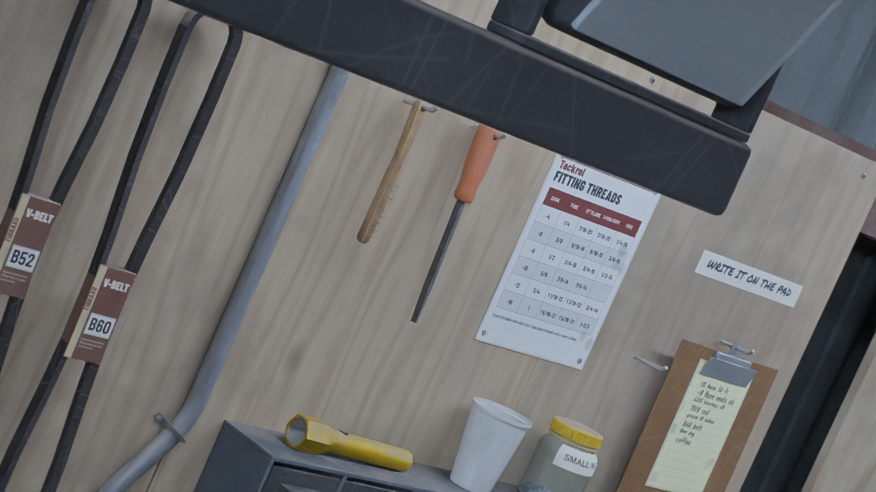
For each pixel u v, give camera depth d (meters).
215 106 2.297
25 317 2.306
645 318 2.927
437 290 2.668
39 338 2.327
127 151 2.312
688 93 2.822
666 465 3.013
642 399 2.983
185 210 2.387
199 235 2.411
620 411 2.963
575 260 2.799
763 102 0.788
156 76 2.301
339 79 2.427
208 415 2.511
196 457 2.523
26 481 2.383
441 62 0.686
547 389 2.856
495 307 2.739
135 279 2.378
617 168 0.753
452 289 2.683
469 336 2.731
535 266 2.758
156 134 2.327
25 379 2.335
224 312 2.464
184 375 2.468
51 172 2.262
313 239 2.515
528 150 2.679
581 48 2.674
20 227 2.193
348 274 2.568
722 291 3.007
